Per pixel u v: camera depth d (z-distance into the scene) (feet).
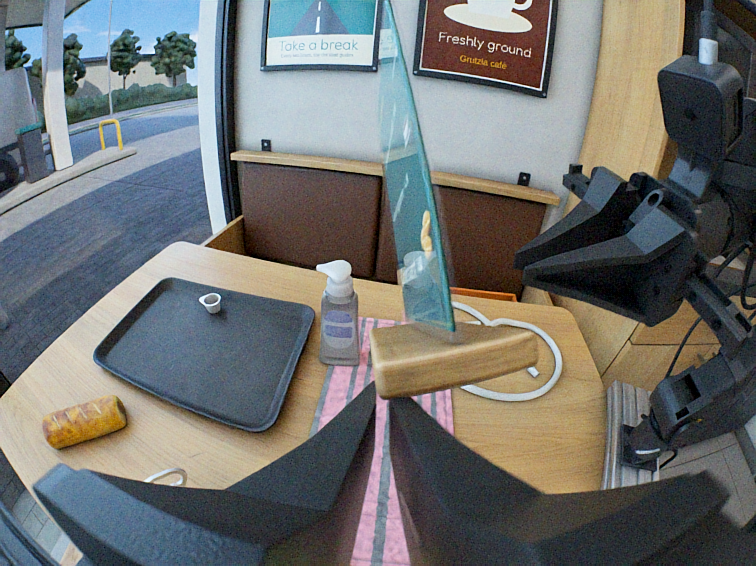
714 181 0.377
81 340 1.147
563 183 0.675
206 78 3.168
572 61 2.416
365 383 1.353
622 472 0.766
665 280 0.339
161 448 0.831
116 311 1.443
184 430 0.947
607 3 1.941
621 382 1.709
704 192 0.339
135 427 0.864
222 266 2.087
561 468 0.923
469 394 1.335
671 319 1.400
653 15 1.317
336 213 3.419
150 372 1.142
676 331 1.430
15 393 0.618
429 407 1.250
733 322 0.220
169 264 2.000
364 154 3.292
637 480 0.707
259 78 3.085
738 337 0.200
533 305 2.002
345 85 2.987
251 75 3.081
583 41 2.289
